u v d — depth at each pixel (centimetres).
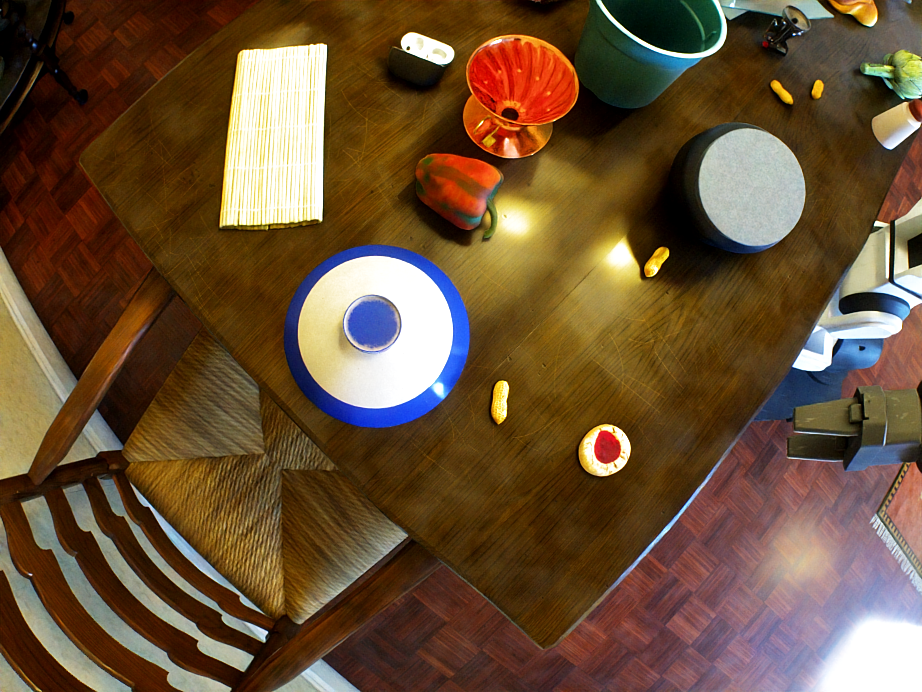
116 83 138.2
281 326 59.7
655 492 61.6
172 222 59.8
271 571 84.2
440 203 58.8
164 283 66.0
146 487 83.3
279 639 74.9
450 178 56.8
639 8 63.2
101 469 75.1
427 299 57.9
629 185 66.6
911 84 70.9
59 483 63.2
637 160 67.3
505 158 65.3
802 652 136.4
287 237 61.1
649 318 64.4
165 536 80.8
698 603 135.5
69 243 130.3
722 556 138.1
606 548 60.1
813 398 129.5
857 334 86.6
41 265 128.3
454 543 58.4
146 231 59.3
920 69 68.7
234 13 145.4
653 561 136.0
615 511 60.8
